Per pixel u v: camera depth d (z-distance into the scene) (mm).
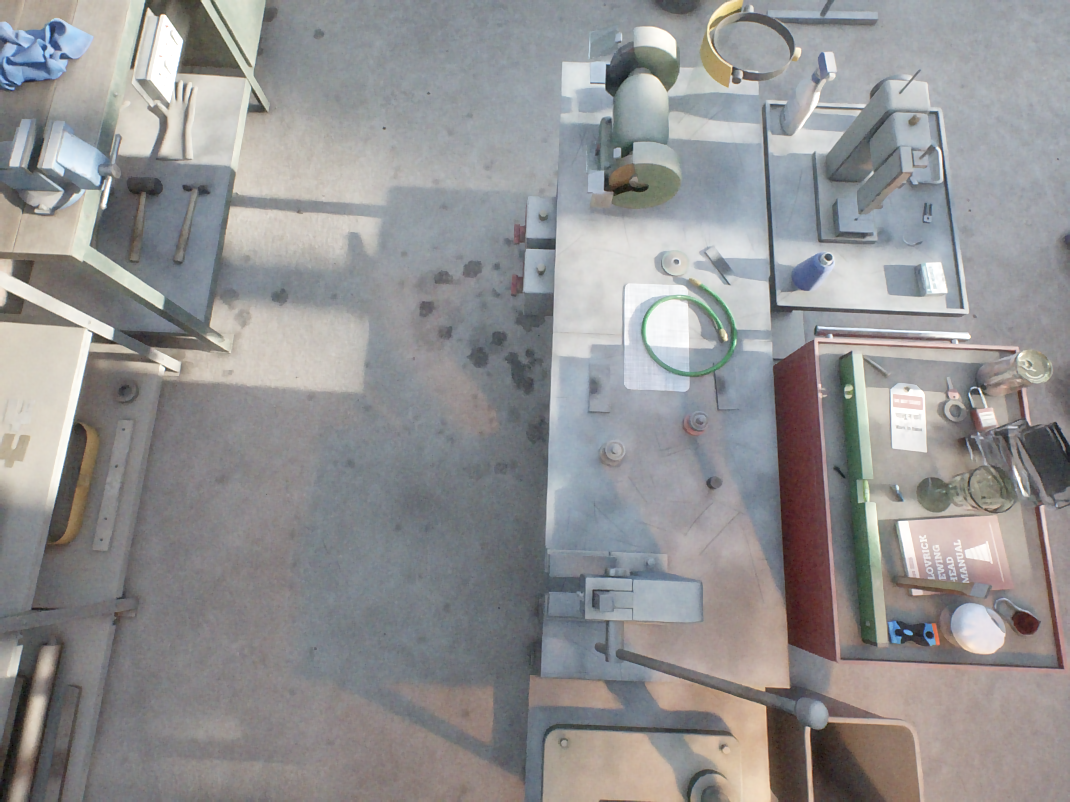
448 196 2470
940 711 2050
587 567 1293
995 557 1220
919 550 1221
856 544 1225
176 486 2184
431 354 2313
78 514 2017
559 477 1395
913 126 1324
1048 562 1222
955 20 2711
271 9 2668
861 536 1209
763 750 1469
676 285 1508
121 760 1978
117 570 2000
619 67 1470
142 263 2163
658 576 1138
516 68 2617
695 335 1480
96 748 1985
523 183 2489
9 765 1863
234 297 2354
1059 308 2397
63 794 1847
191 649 2059
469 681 2049
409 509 2178
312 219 2437
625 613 1015
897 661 1180
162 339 2311
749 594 1342
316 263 2393
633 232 1542
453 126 2546
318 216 2440
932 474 1269
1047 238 2468
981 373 1305
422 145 2523
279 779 1972
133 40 1693
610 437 1418
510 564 2139
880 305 1549
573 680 1499
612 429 1423
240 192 2459
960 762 2015
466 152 2518
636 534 1368
